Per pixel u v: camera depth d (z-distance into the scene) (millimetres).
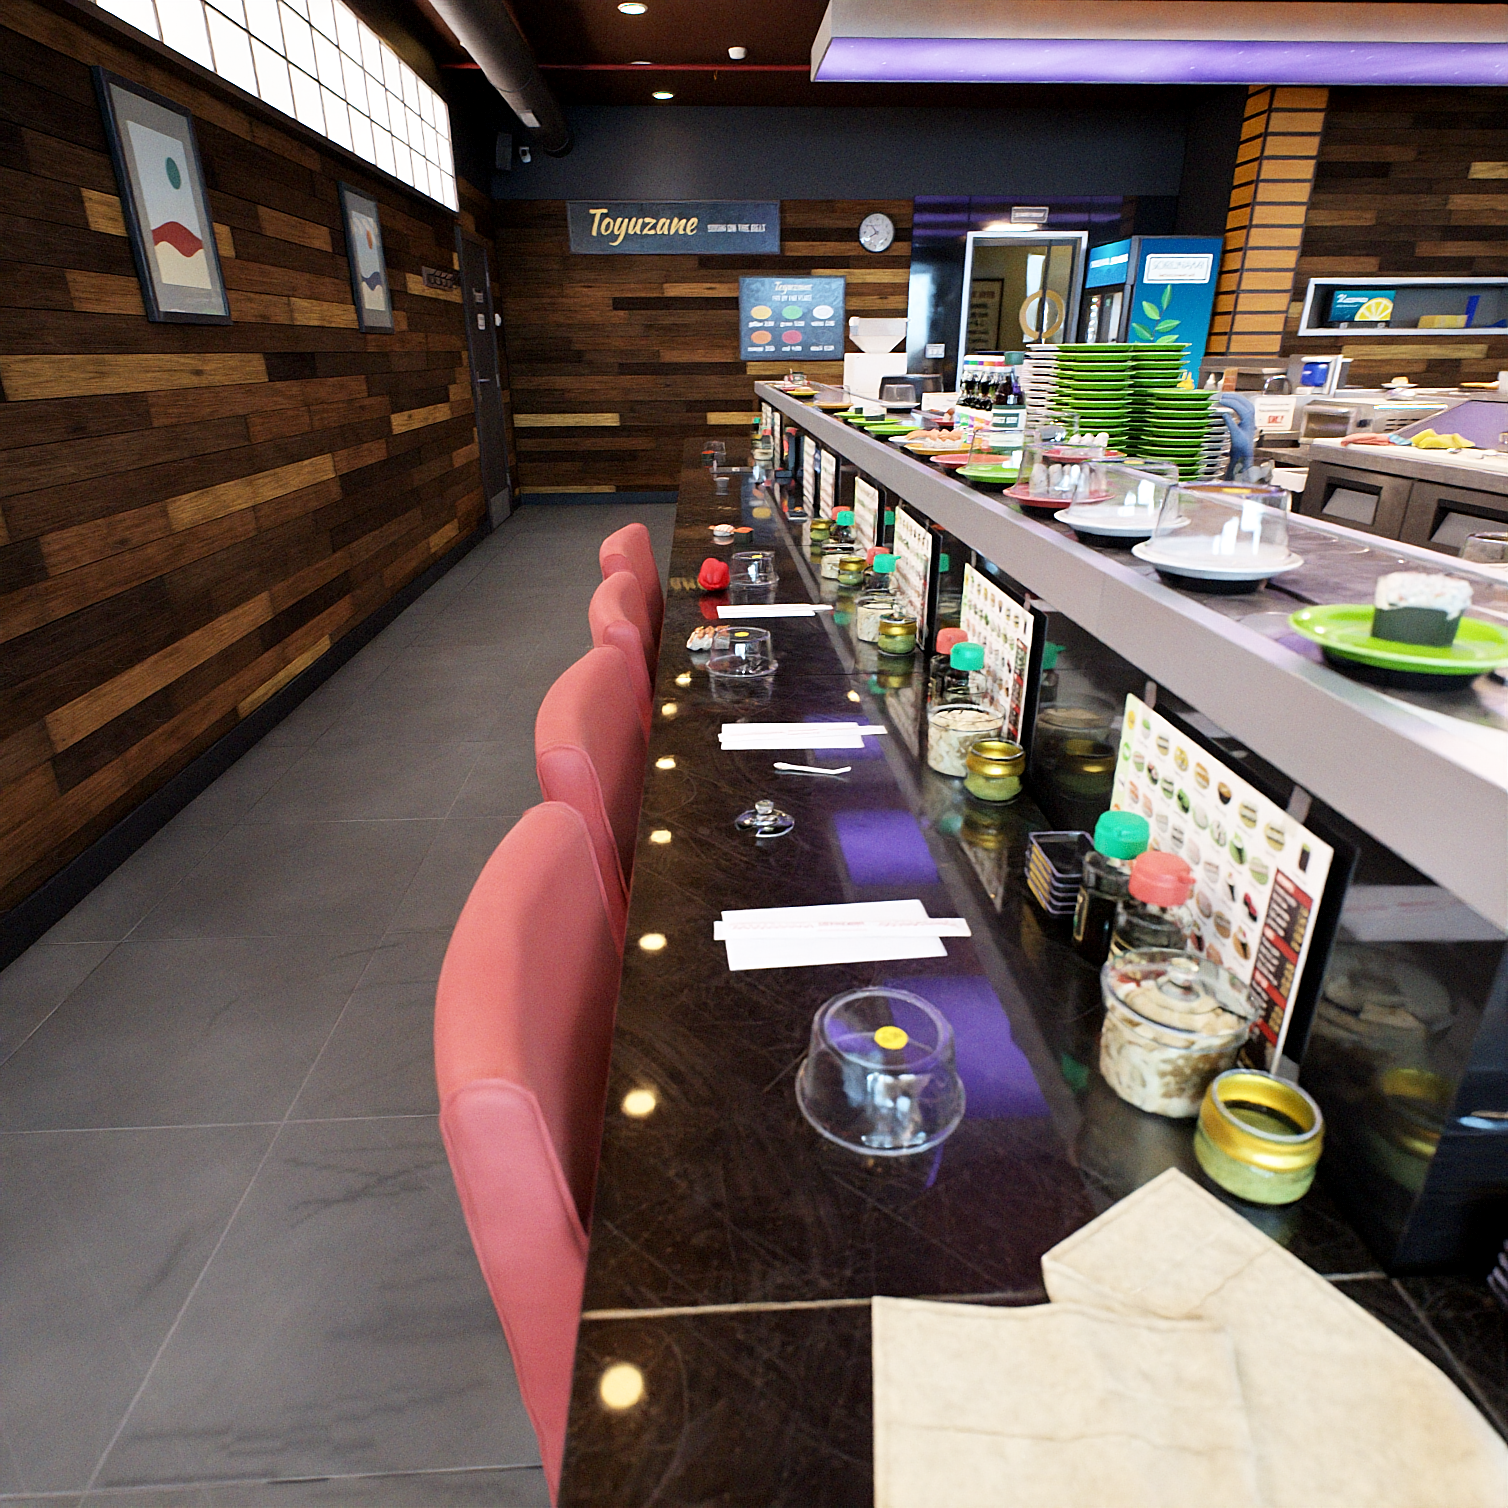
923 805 1231
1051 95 7187
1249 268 7001
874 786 1285
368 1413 1242
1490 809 506
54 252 2390
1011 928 969
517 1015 700
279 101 3595
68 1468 1184
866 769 1337
